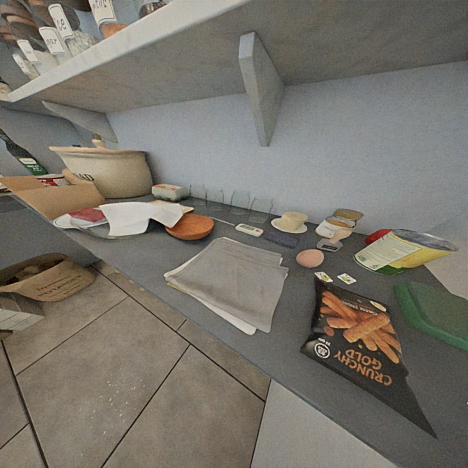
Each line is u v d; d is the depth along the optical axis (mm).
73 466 432
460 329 154
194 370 634
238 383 605
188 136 465
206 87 303
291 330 169
